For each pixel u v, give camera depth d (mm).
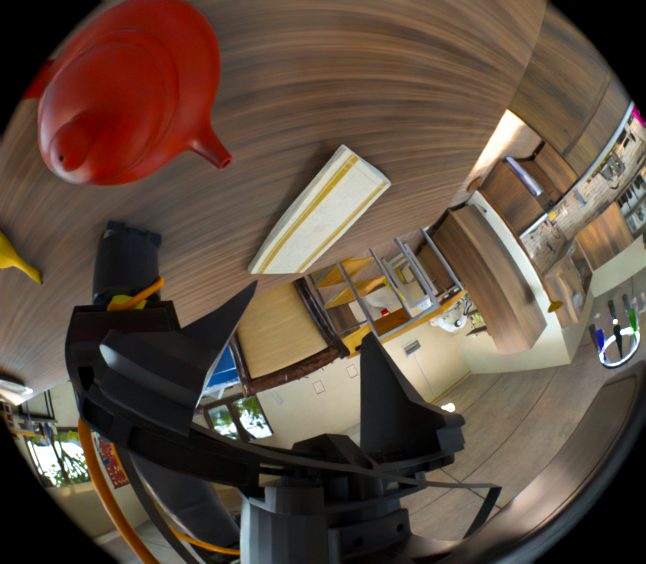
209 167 125
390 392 106
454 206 2484
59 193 55
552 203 1581
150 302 118
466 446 1667
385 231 355
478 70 108
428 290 1128
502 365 2731
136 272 110
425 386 3620
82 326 57
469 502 816
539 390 1535
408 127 165
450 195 338
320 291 3028
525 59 78
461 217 2316
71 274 104
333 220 238
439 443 68
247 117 107
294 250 260
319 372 3751
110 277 93
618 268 1071
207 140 71
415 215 350
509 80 116
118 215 107
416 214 348
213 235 185
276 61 80
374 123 150
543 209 1500
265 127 119
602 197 1130
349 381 3689
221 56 64
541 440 859
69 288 111
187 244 176
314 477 53
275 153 142
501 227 2158
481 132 201
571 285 1457
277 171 159
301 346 759
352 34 74
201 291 256
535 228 1922
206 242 188
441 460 81
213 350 59
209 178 133
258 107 104
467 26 62
